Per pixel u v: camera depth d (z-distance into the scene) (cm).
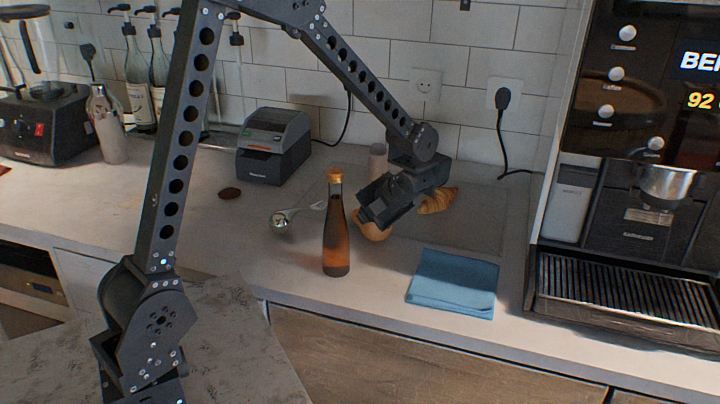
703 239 80.6
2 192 116.8
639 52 60.1
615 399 77.0
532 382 80.6
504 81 120.9
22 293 123.2
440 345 83.4
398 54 127.1
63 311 120.7
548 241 90.0
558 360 76.1
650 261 85.4
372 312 83.9
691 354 76.7
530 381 80.7
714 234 79.7
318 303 86.7
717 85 59.0
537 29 114.0
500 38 117.5
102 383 57.9
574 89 64.9
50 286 117.1
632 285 82.6
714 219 78.6
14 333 134.5
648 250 84.6
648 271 90.8
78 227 104.6
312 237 102.8
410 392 91.2
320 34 60.6
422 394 90.4
